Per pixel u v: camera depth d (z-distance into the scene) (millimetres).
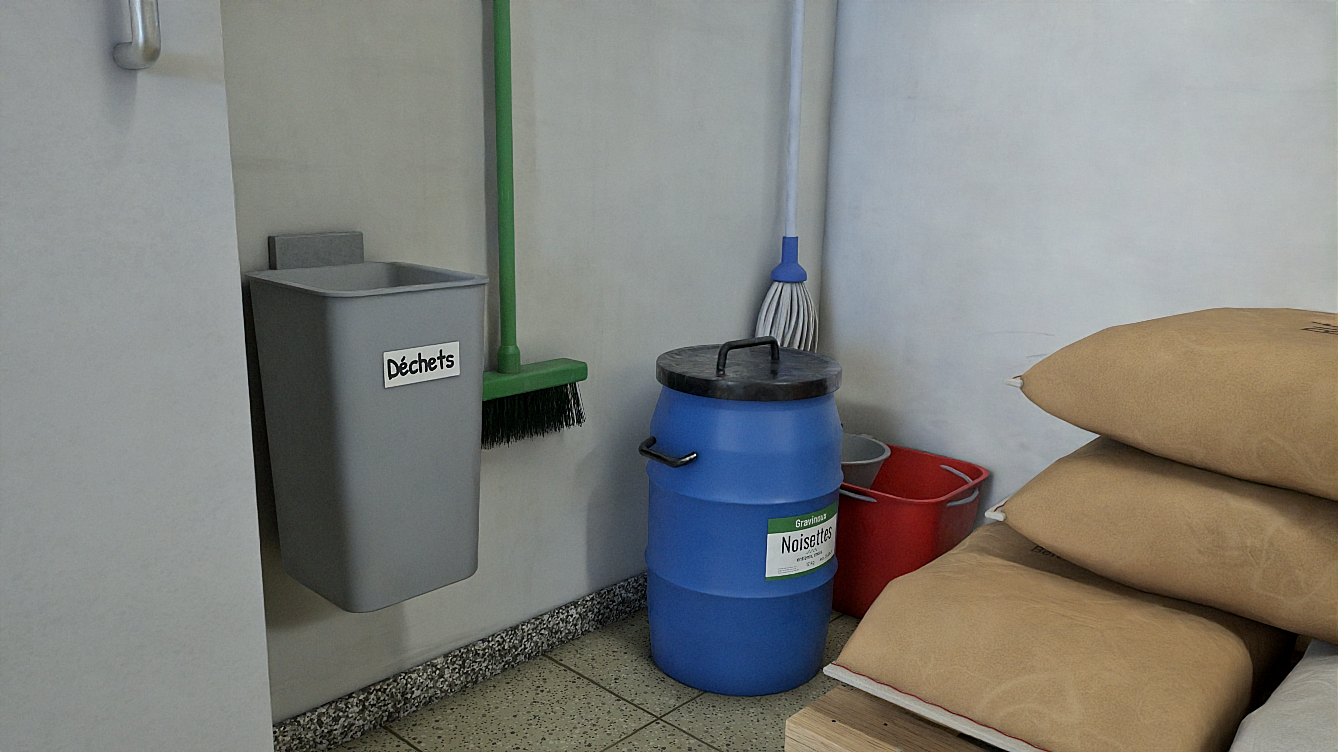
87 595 871
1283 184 1530
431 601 1519
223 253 905
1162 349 1205
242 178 1204
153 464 892
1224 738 1082
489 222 1477
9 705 841
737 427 1486
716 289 1881
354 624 1426
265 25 1194
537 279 1562
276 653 1345
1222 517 1153
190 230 881
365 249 1338
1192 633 1161
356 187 1314
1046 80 1746
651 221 1724
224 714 983
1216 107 1576
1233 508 1150
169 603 924
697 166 1785
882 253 2016
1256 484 1169
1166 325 1244
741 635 1547
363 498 1138
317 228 1284
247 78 1189
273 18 1199
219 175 891
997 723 1125
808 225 2060
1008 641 1174
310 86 1246
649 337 1770
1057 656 1141
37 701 857
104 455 861
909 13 1900
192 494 922
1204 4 1566
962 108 1857
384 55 1311
